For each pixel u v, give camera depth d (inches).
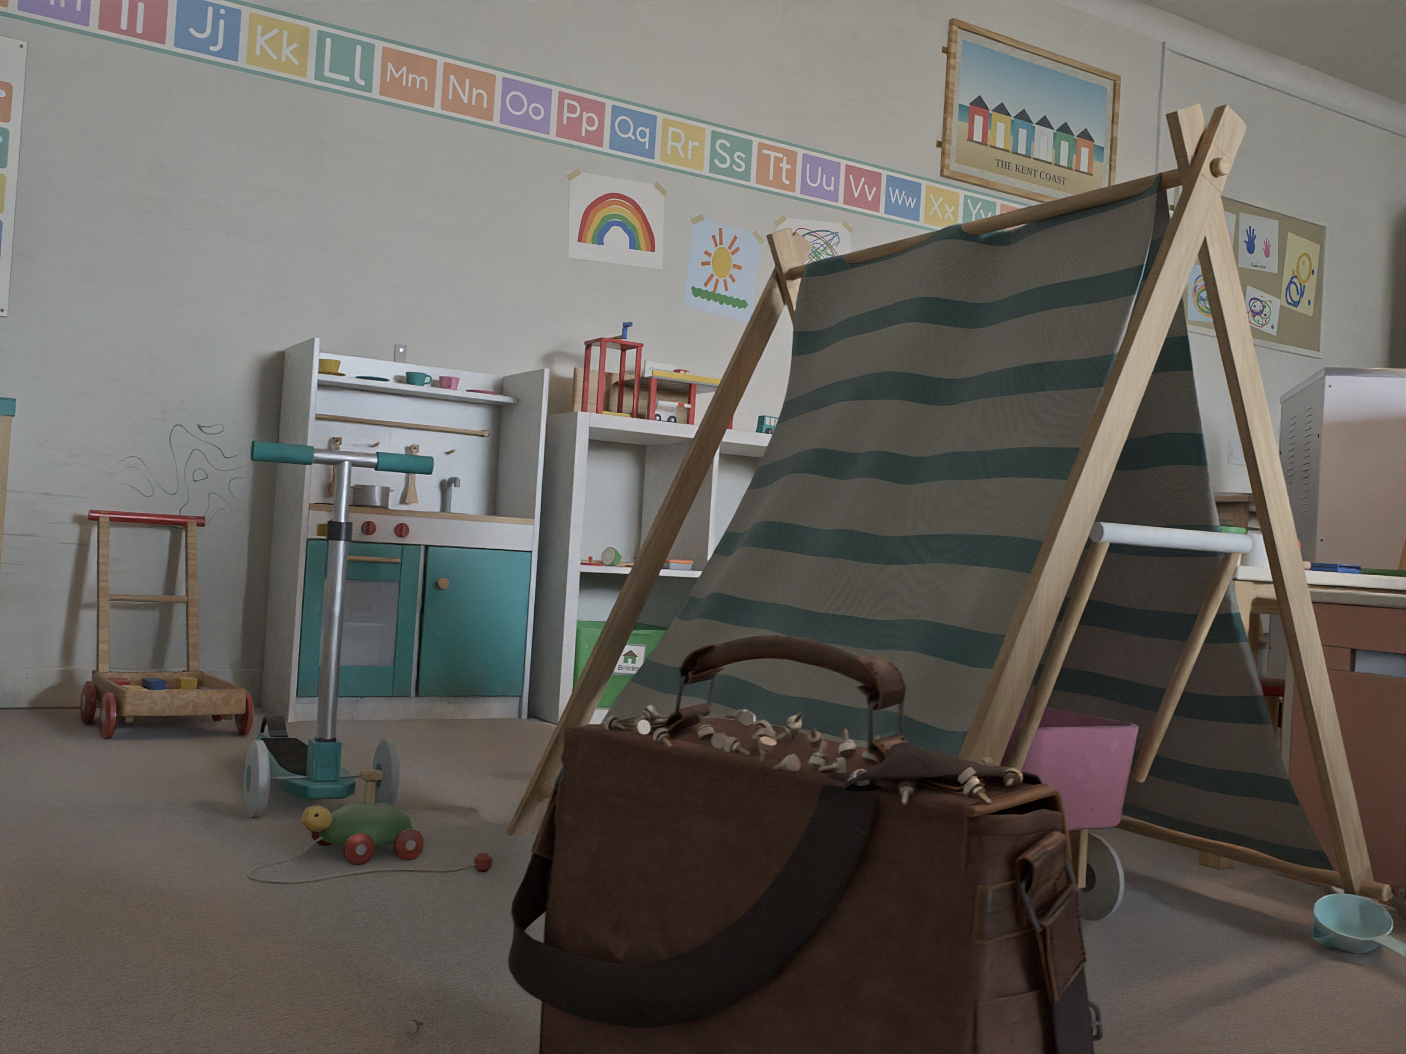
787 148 158.73
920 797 32.50
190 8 123.63
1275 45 198.40
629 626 83.06
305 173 129.35
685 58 151.28
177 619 123.85
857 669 35.29
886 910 33.01
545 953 40.29
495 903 64.43
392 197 133.87
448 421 136.35
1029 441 62.91
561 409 143.92
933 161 170.54
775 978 34.99
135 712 102.81
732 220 154.88
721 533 154.76
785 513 75.53
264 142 127.30
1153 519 68.07
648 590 83.72
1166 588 68.76
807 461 76.08
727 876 36.41
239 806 82.54
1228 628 66.62
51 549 118.26
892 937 32.80
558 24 143.04
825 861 33.86
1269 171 205.62
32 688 117.19
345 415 130.83
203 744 104.14
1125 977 58.93
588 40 144.91
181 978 51.27
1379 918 65.76
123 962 52.67
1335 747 66.34
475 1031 47.72
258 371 127.34
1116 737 64.94
